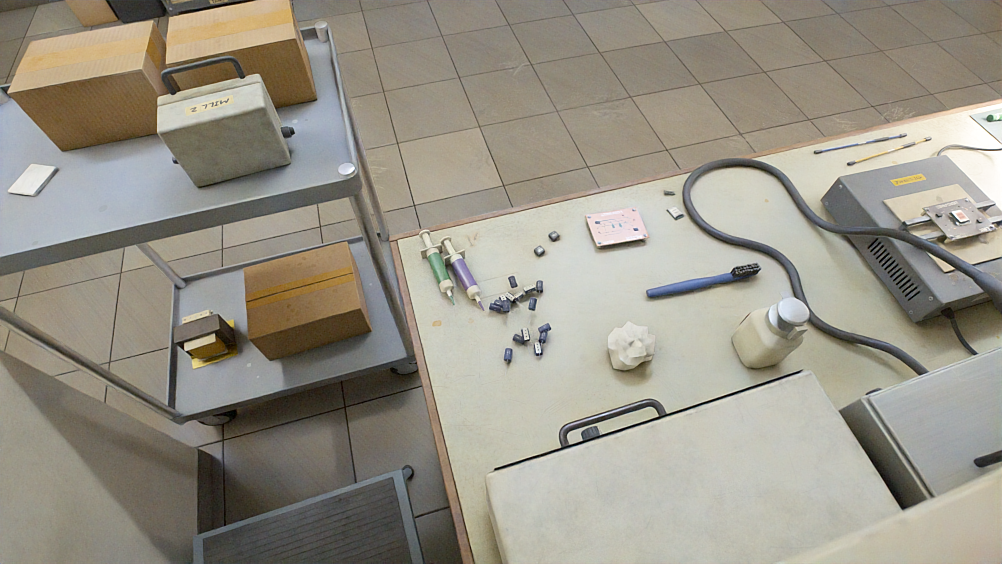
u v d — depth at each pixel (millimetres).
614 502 397
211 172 755
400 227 1756
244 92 718
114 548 884
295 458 1332
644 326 677
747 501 397
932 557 144
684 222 774
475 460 582
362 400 1420
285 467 1319
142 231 716
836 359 651
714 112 2093
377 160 1932
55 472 796
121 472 959
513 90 2163
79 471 850
